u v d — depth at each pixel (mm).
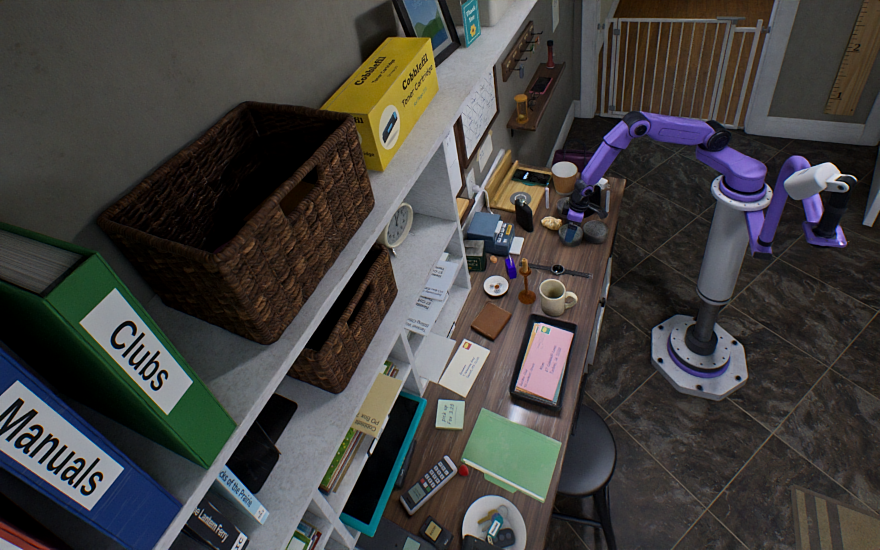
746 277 2447
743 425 1943
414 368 1003
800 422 1917
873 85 2813
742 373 2051
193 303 672
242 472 762
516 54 2215
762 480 1794
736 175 1547
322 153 676
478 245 1796
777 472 1805
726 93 3662
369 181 808
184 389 497
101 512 434
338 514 805
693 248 2636
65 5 600
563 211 1773
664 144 3336
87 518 424
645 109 3683
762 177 1523
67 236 637
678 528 1729
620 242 2753
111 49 655
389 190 861
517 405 1414
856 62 2769
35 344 498
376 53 1020
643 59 4251
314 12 1003
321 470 745
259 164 876
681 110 3415
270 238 609
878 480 1736
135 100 694
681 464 1877
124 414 539
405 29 1113
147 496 474
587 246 1818
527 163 2725
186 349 671
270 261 621
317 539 775
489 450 1330
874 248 2448
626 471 1890
